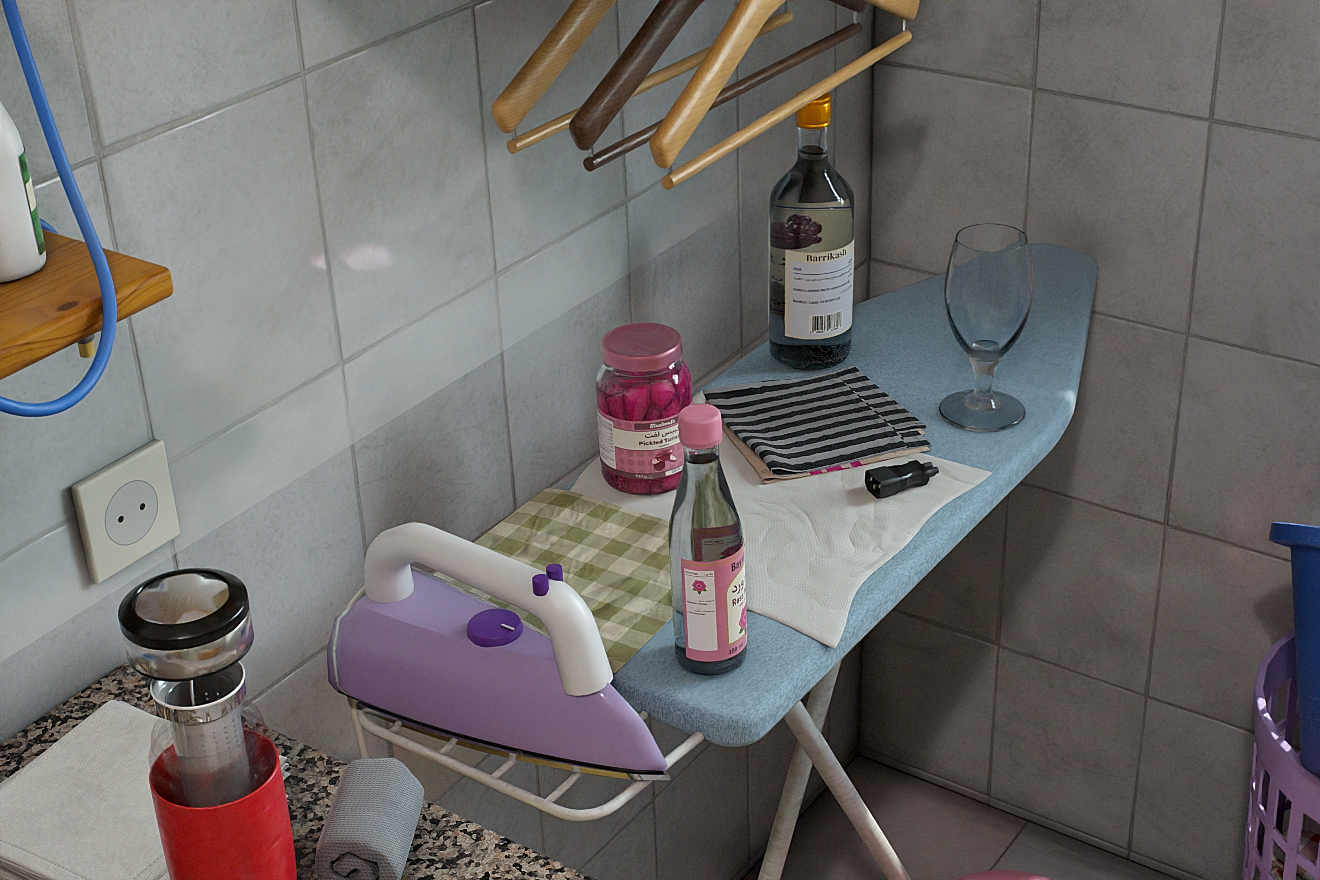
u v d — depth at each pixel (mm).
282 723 1653
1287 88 1954
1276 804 1904
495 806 1970
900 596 1581
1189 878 2473
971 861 2527
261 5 1418
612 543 1628
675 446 1675
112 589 1447
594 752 1387
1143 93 2047
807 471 1717
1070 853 2534
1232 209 2045
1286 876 1914
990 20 2114
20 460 1343
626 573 1589
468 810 1930
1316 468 2119
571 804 2096
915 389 1853
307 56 1471
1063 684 2455
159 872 1223
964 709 2572
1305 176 1984
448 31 1598
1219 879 2445
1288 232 2020
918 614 2547
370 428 1648
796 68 2085
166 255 1405
